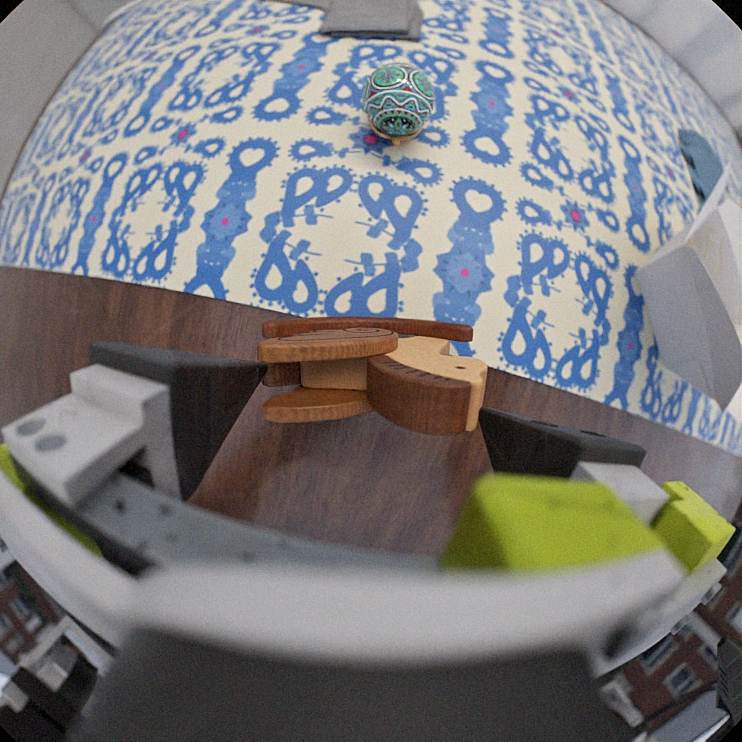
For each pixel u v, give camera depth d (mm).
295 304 165
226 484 182
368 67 140
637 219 153
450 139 150
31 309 163
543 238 159
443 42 133
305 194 156
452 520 186
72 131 132
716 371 97
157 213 155
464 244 160
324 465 180
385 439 178
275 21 126
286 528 186
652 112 129
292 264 162
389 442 178
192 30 119
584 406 176
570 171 151
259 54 134
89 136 137
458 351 168
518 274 162
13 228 144
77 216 151
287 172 154
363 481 181
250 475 181
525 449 68
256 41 131
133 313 167
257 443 178
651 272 137
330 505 184
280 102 145
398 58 138
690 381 133
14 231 145
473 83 141
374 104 113
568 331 166
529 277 162
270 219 158
